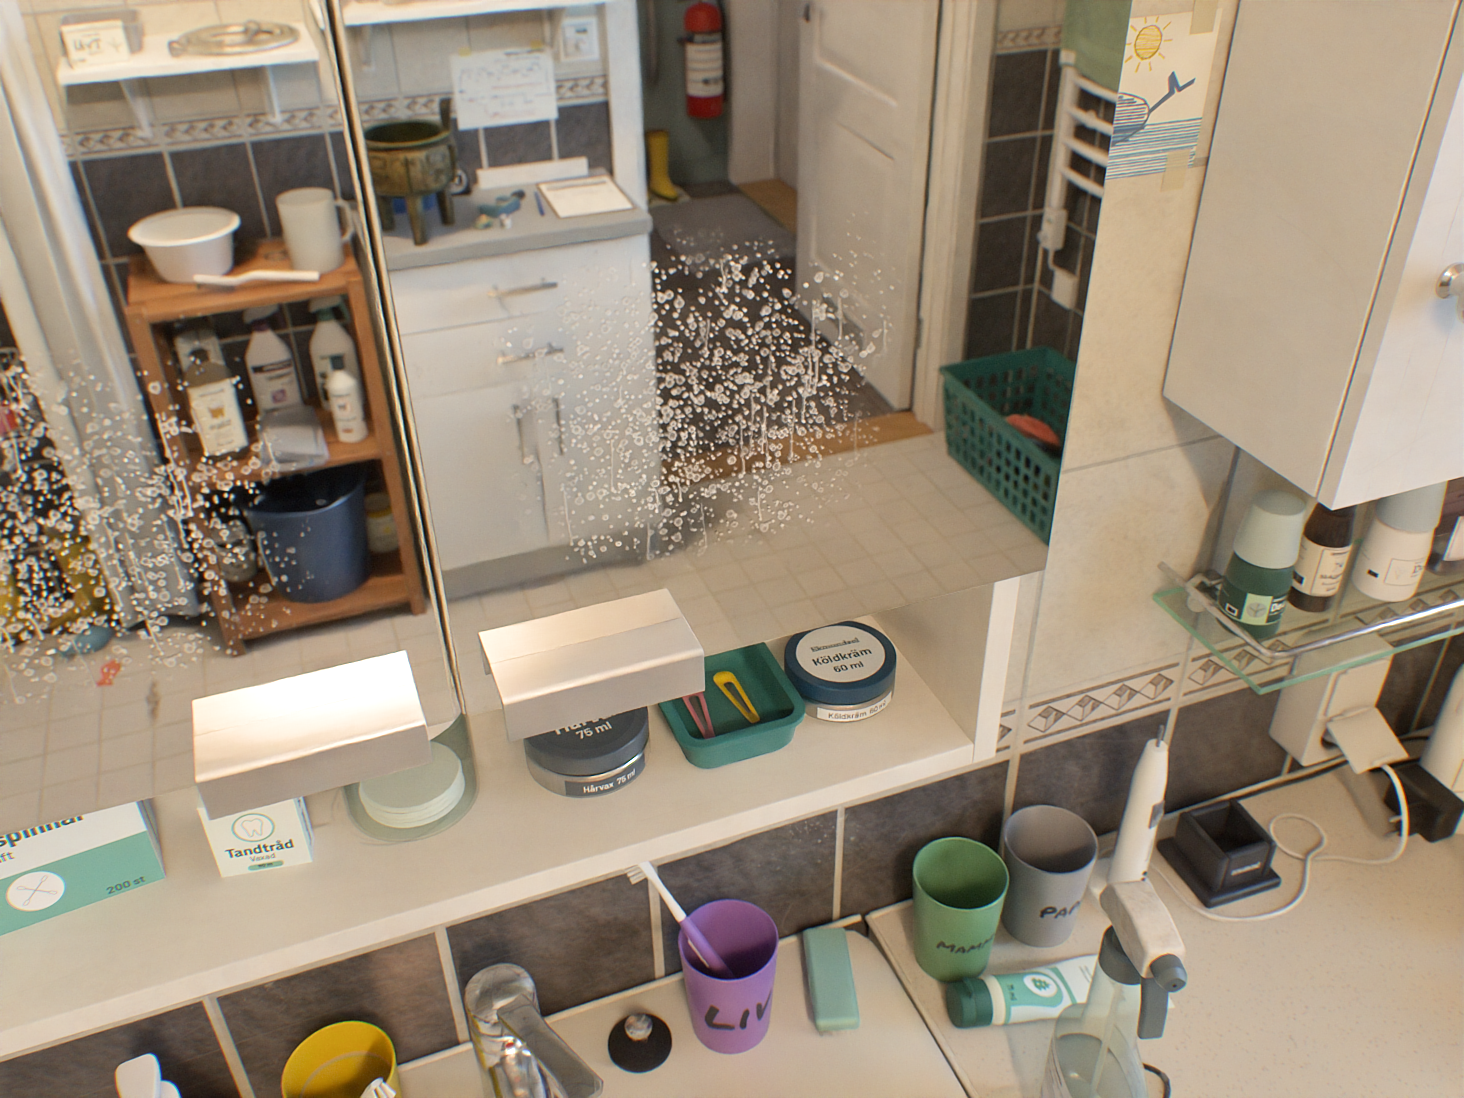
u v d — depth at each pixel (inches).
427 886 25.53
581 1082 28.65
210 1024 32.83
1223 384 30.86
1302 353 28.21
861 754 28.51
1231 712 42.40
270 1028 33.72
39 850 24.15
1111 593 36.89
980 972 38.47
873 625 32.47
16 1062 31.12
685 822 26.87
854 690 28.73
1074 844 39.48
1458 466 29.26
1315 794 44.73
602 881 35.43
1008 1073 35.88
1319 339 27.65
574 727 27.56
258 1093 34.87
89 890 25.13
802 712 28.09
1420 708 46.81
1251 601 34.45
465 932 34.49
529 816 27.09
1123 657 38.68
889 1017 37.32
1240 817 41.49
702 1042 36.55
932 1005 37.79
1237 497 36.70
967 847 38.43
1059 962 38.52
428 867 25.95
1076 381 32.04
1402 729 47.07
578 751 26.93
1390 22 24.25
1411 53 23.96
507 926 34.97
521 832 26.71
